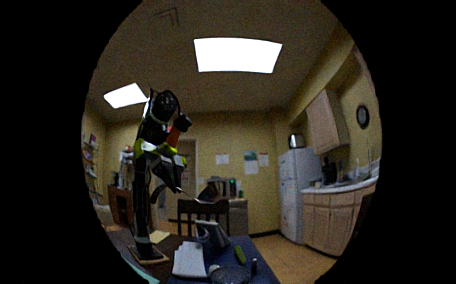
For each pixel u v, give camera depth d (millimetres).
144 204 429
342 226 802
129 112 2668
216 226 566
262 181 2792
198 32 1294
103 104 2022
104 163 2527
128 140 2800
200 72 1942
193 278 315
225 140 2984
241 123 3120
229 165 2842
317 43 1309
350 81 1201
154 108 289
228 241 660
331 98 1547
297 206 1828
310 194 1594
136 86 1937
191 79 2067
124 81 1709
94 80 1154
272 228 2514
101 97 1770
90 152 1848
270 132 3111
